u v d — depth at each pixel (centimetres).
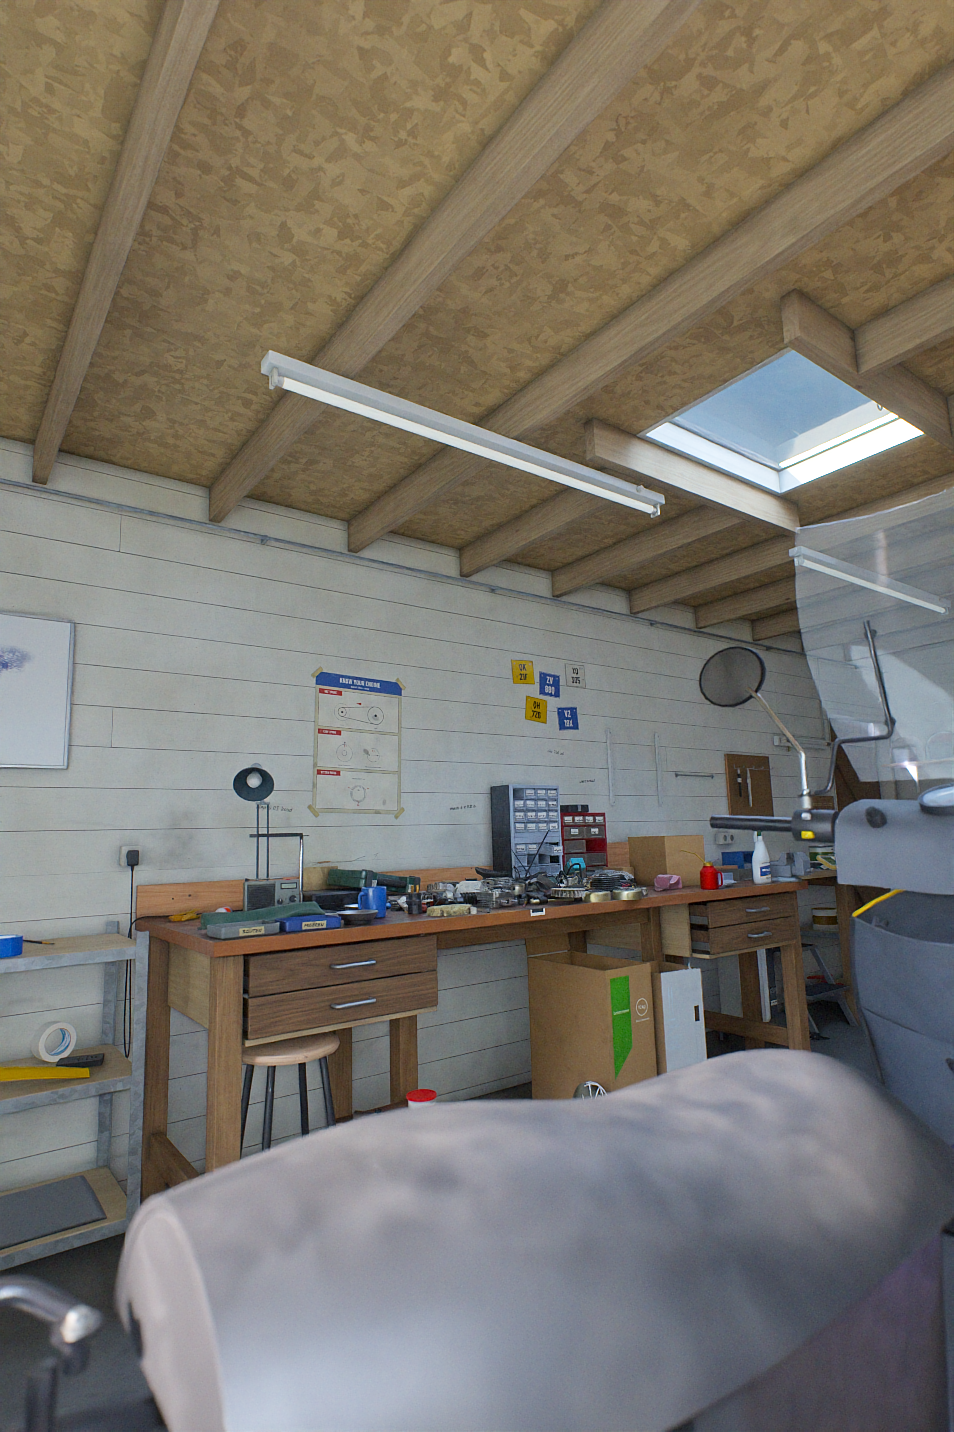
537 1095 309.5
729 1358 38.7
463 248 164.9
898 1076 108.5
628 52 124.5
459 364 227.9
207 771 286.6
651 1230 42.1
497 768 369.5
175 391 237.4
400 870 330.0
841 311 209.3
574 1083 292.5
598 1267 38.8
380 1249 36.7
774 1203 48.9
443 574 365.9
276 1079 286.3
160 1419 44.6
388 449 276.4
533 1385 34.2
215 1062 196.0
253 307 201.2
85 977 253.6
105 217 165.3
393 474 295.4
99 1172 242.5
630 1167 46.9
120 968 260.1
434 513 331.9
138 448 270.7
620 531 357.6
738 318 210.9
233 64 138.3
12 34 132.2
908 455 291.9
